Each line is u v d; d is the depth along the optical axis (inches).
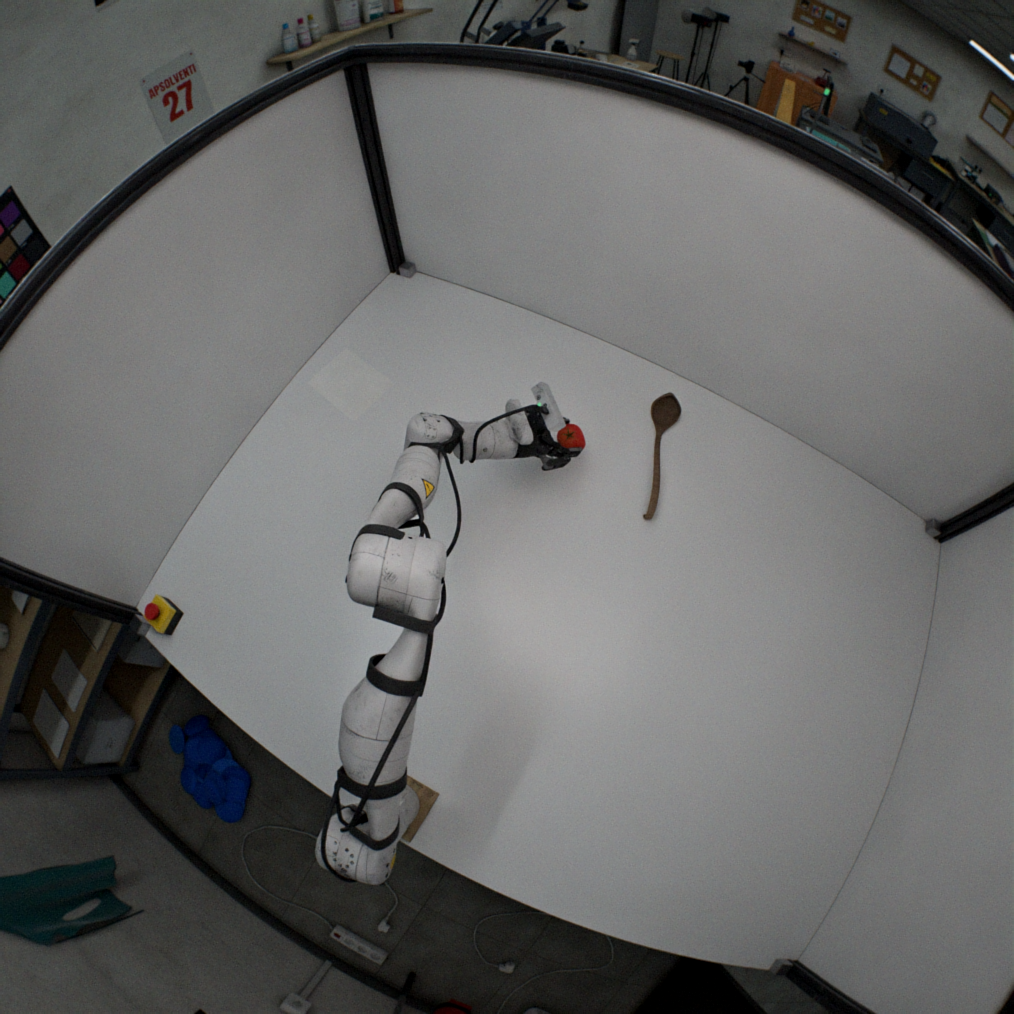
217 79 34.01
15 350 16.91
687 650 36.07
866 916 21.05
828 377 35.07
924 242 19.71
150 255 23.78
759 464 42.40
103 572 31.49
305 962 42.66
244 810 56.59
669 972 46.51
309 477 41.79
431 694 34.92
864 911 21.74
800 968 21.74
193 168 22.55
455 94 28.40
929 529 38.95
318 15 37.51
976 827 16.54
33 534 23.10
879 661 34.85
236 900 48.10
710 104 20.17
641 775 32.40
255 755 60.16
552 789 32.15
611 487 41.40
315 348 47.17
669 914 27.57
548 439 35.24
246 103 21.38
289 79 22.74
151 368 29.00
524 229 39.33
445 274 50.25
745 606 37.32
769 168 23.01
